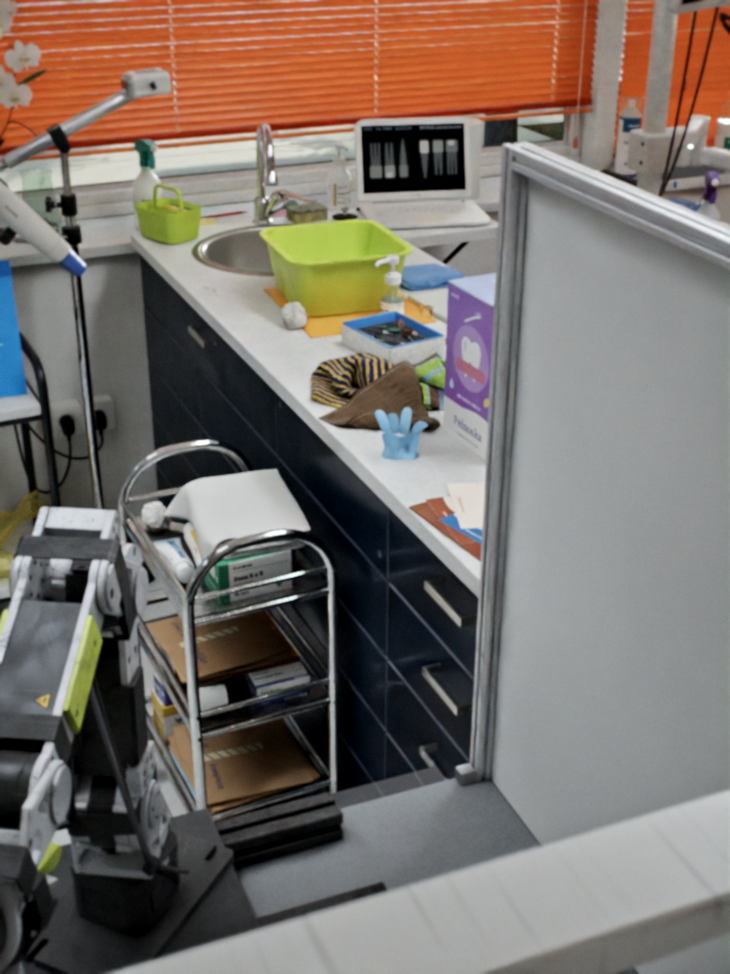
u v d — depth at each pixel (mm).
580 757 1316
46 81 3170
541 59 3694
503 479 1357
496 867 338
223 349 2663
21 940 905
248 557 2133
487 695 1487
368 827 1467
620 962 323
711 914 330
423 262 2966
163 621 2397
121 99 2903
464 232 3210
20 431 3334
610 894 330
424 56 3548
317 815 1425
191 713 2169
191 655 2114
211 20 3264
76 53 3168
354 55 3460
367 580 2134
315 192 3639
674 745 1142
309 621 2462
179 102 3319
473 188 3575
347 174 3466
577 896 329
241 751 2436
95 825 1168
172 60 3265
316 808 1444
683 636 1099
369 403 2190
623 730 1223
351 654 2275
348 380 2242
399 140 3365
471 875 336
